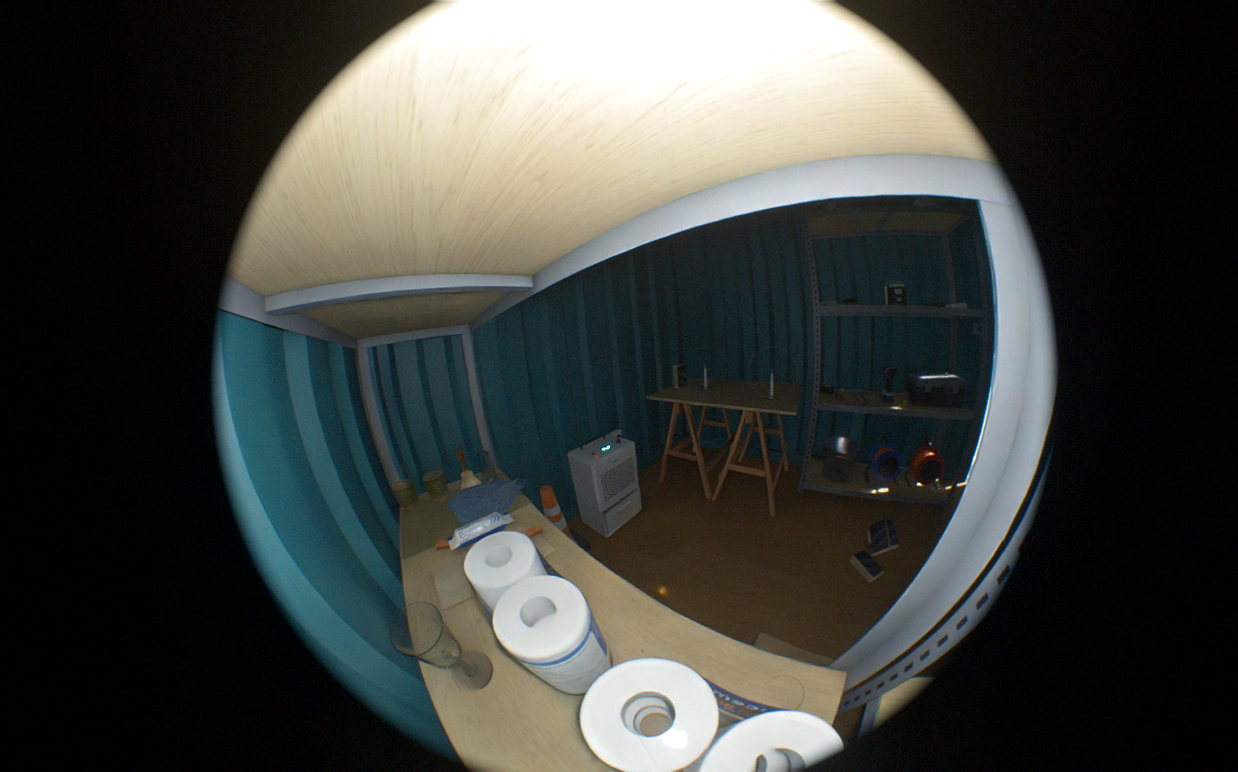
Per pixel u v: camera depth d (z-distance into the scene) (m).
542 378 1.341
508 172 0.115
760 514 1.274
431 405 0.863
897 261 0.942
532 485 1.262
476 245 0.211
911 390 0.895
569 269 0.302
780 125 0.078
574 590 0.199
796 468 1.668
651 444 2.146
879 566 0.570
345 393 0.364
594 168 0.131
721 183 0.153
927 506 0.713
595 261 0.266
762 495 1.453
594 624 0.179
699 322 2.146
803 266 1.470
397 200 0.093
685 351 2.344
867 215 0.838
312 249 0.071
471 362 0.791
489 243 0.216
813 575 0.732
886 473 0.992
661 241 2.175
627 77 0.057
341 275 0.135
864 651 0.088
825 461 1.326
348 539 0.195
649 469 2.041
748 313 1.861
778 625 0.557
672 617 0.285
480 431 0.824
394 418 0.730
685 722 0.058
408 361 0.758
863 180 0.084
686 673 0.102
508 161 0.104
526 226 0.200
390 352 0.704
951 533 0.060
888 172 0.068
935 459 0.736
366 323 0.345
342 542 0.172
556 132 0.090
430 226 0.143
